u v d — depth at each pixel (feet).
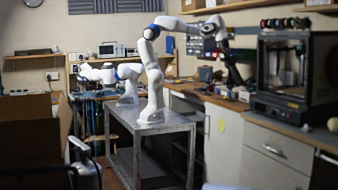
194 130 6.957
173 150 8.895
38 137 3.554
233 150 5.626
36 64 12.010
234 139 5.591
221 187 3.024
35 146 3.583
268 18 6.507
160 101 7.286
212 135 6.422
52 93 11.645
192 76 9.853
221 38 6.248
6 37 11.790
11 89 12.035
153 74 7.017
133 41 12.245
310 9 4.476
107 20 12.057
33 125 3.509
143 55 7.248
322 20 4.866
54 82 12.153
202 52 9.469
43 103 5.194
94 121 12.479
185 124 6.918
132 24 12.163
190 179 7.105
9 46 11.840
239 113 5.414
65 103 4.364
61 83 12.182
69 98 10.907
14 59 11.913
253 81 6.706
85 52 12.125
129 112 8.424
